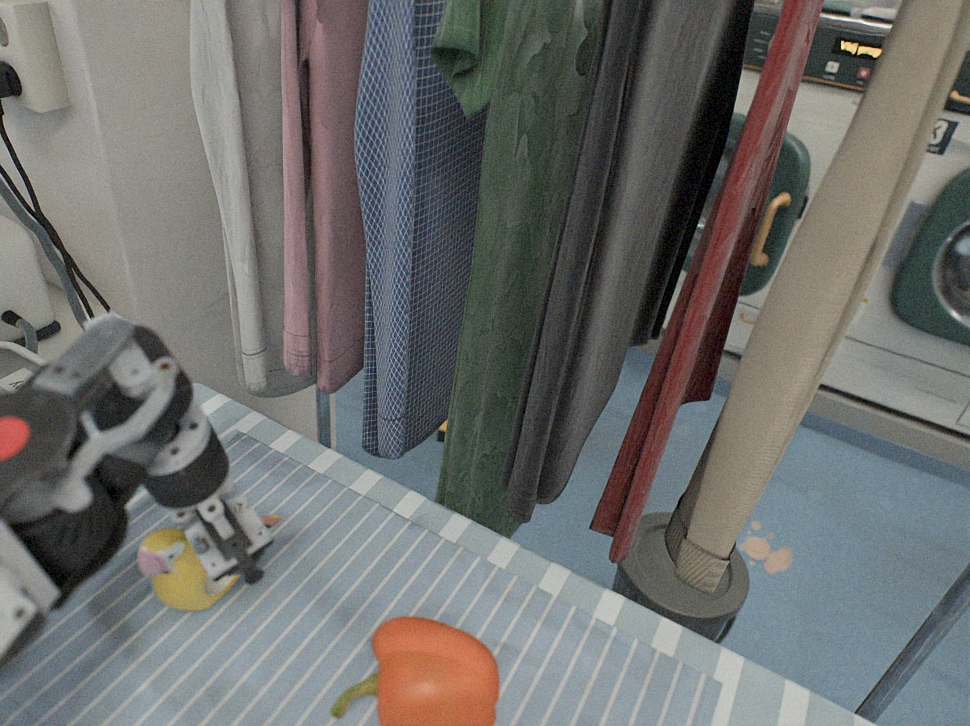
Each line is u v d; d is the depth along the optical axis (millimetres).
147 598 551
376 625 550
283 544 605
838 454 2187
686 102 754
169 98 945
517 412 754
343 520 632
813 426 2265
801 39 672
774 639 1624
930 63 424
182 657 514
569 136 769
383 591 576
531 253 789
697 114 894
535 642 551
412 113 609
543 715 504
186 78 958
